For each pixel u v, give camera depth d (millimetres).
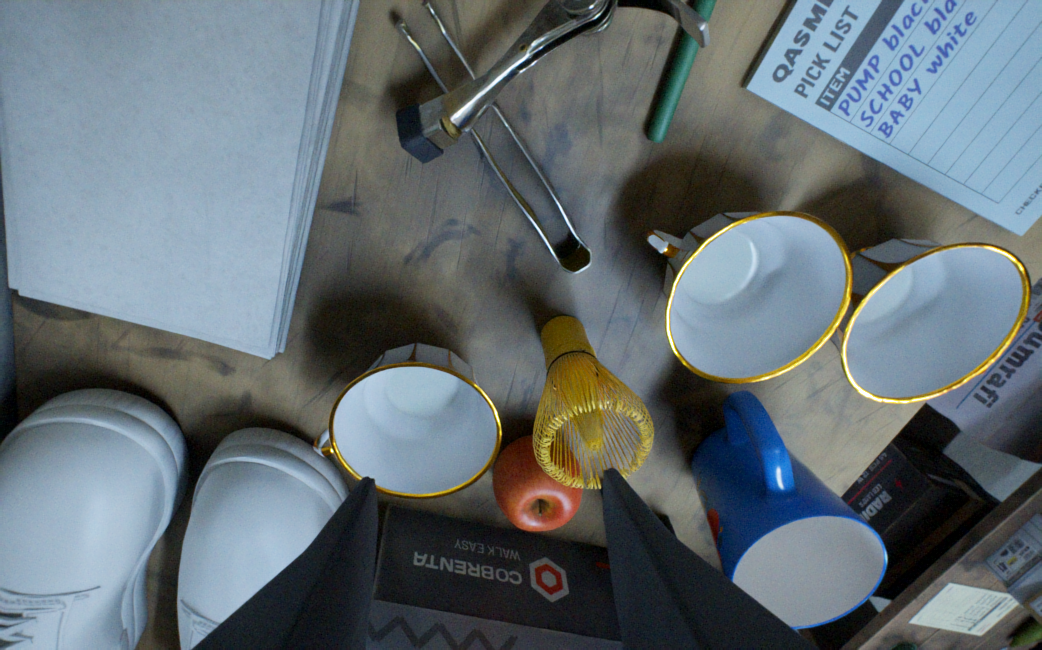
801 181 316
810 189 319
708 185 314
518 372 369
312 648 86
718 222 291
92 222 284
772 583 356
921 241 310
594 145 300
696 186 314
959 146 305
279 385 365
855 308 289
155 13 241
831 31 273
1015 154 309
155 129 264
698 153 305
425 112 261
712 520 352
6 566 316
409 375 354
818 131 303
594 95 288
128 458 328
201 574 337
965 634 1333
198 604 342
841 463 427
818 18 270
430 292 338
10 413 368
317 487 362
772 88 285
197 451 388
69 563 322
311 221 311
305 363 357
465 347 358
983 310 310
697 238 288
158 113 260
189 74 253
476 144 297
